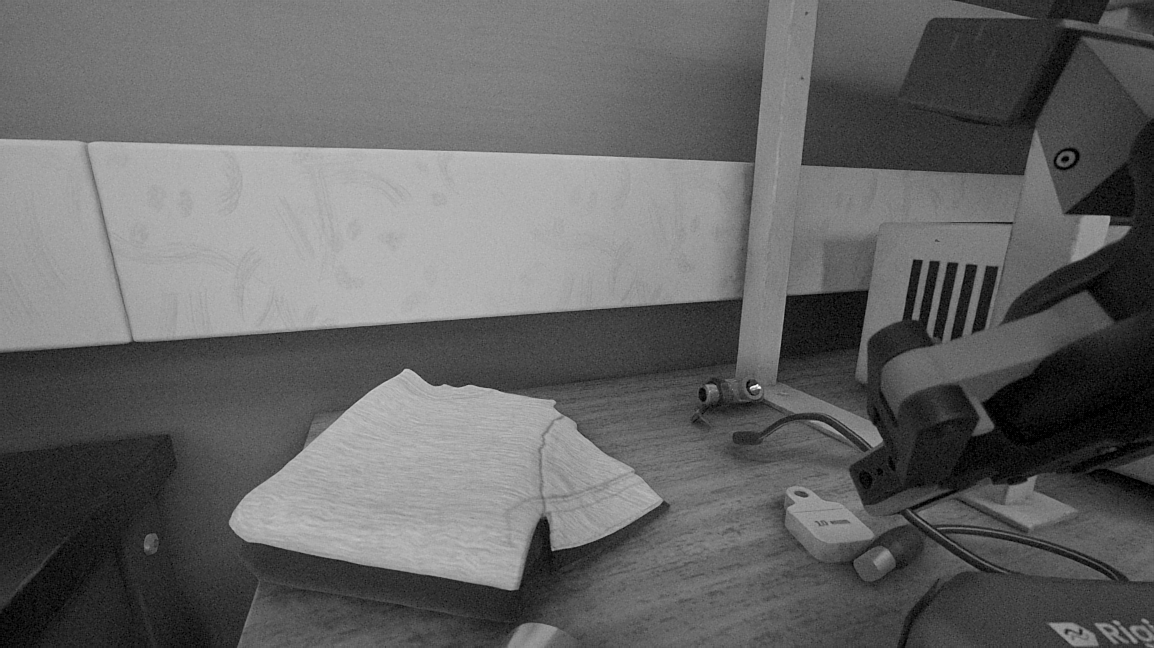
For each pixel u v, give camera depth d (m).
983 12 0.496
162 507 0.357
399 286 0.322
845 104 0.468
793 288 0.432
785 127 0.348
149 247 0.272
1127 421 0.101
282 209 0.289
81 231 0.260
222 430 0.358
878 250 0.369
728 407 0.371
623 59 0.387
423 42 0.339
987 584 0.132
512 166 0.327
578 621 0.176
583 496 0.223
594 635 0.170
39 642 0.220
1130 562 0.202
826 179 0.415
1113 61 0.108
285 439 0.374
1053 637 0.116
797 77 0.342
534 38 0.362
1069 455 0.113
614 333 0.446
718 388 0.358
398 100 0.343
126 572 0.290
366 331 0.375
